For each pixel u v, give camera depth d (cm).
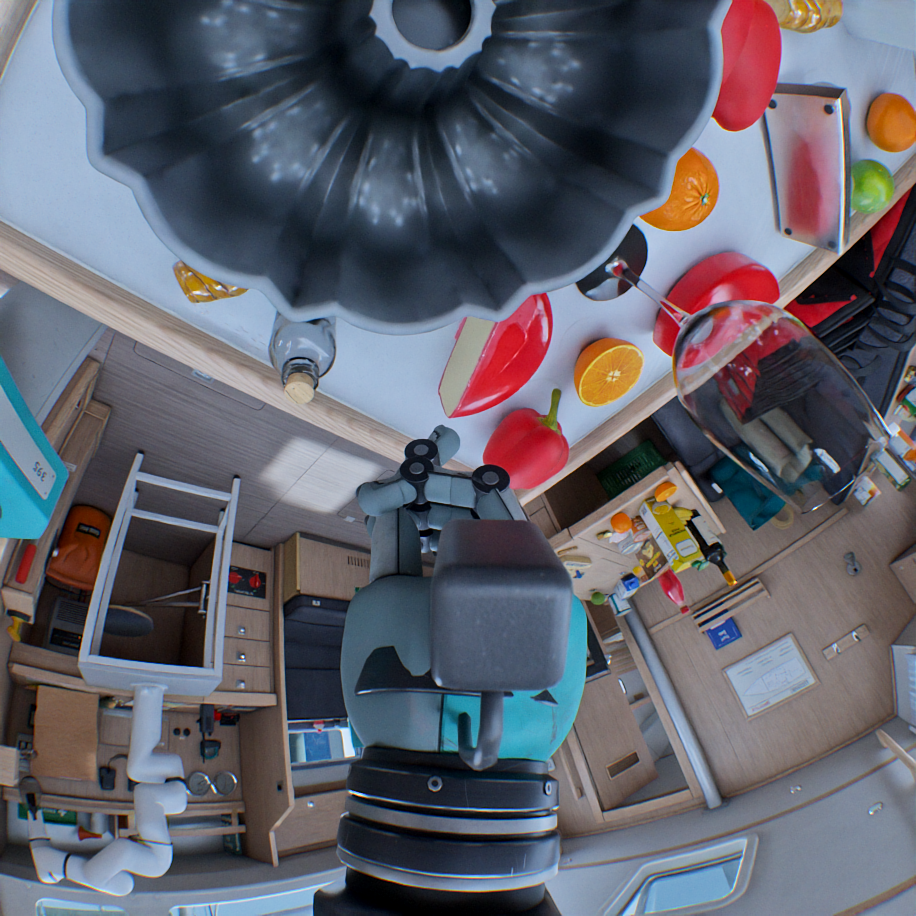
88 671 82.0
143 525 169.6
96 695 109.6
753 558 185.3
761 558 182.2
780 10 14.3
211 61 13.7
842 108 15.9
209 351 24.5
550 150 20.4
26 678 91.3
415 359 31.7
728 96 15.4
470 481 14.1
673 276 31.5
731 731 153.3
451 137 19.6
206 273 13.9
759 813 102.7
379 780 7.3
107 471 140.0
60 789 85.7
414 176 20.9
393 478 14.6
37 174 14.5
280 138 17.9
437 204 22.3
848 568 146.3
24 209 15.4
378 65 11.7
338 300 16.7
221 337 25.8
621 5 13.9
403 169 20.7
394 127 18.3
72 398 93.1
